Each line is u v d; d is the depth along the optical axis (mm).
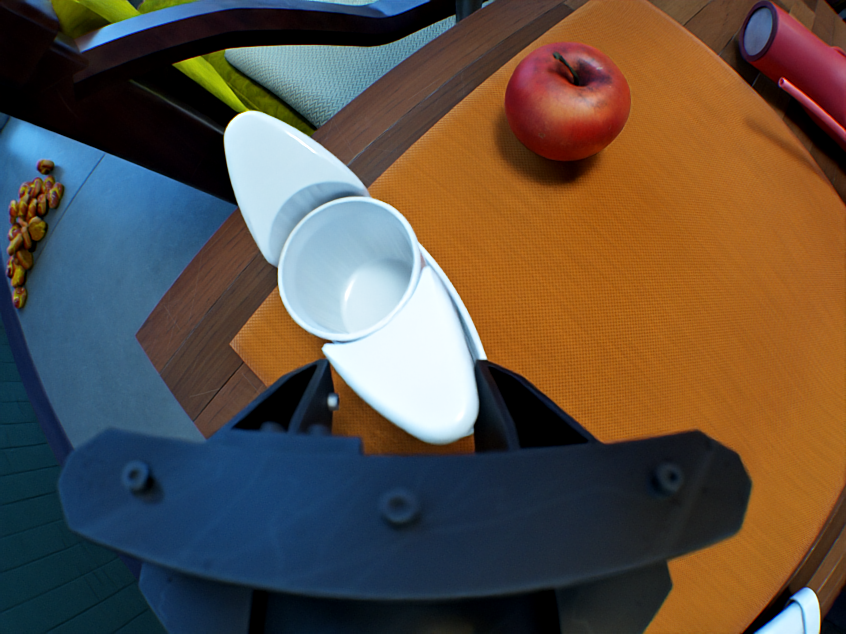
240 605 58
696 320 196
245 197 128
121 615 666
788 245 196
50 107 143
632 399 195
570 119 160
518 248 208
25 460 753
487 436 103
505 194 211
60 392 1029
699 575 172
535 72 161
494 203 211
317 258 159
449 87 224
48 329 1062
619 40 219
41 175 1163
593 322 201
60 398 1027
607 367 198
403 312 116
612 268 203
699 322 196
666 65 216
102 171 1115
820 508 142
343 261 178
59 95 143
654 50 217
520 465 53
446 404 96
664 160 208
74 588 596
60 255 1092
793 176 199
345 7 309
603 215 207
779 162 202
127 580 799
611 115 158
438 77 225
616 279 202
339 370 116
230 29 215
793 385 185
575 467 52
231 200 379
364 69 559
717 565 170
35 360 1055
